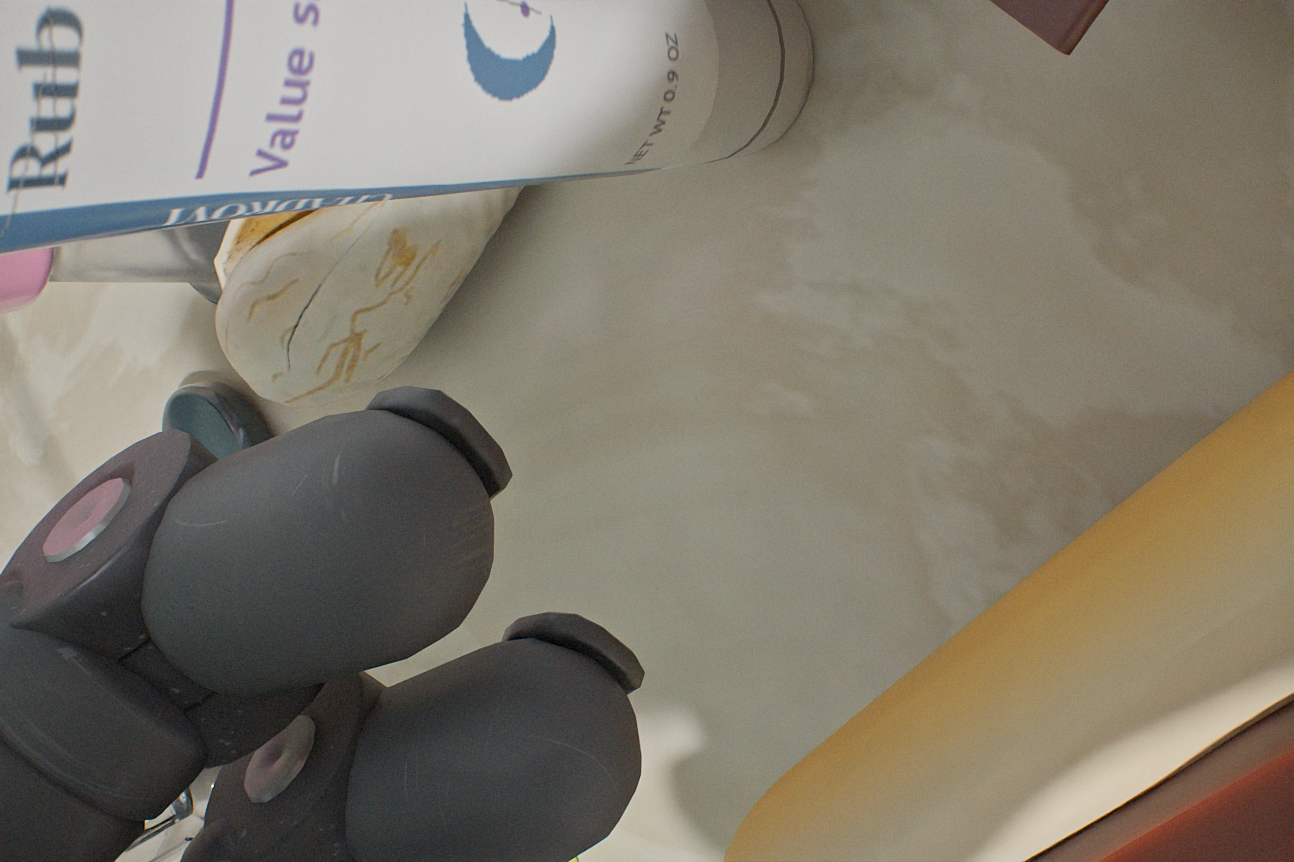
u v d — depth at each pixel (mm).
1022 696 106
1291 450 90
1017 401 142
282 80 96
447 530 85
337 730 102
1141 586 99
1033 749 105
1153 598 97
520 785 91
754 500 169
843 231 150
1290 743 98
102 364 269
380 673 233
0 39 80
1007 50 133
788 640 171
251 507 84
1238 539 92
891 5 139
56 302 274
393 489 83
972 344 143
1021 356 140
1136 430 134
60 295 272
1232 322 126
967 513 149
